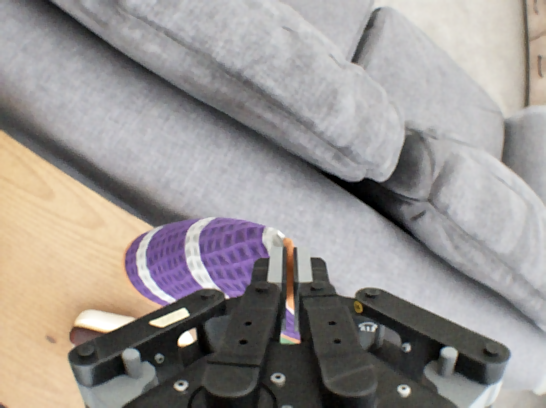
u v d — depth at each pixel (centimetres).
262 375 9.3
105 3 37.4
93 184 56.6
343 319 11.1
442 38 182.7
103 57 42.4
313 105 42.9
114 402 9.1
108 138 41.7
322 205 50.4
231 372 8.6
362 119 45.2
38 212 41.8
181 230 28.0
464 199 48.7
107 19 37.9
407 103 98.5
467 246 52.2
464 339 10.4
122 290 44.4
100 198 45.4
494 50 205.0
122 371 10.3
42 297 40.1
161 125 43.7
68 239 42.8
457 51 186.0
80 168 52.2
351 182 74.9
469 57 189.9
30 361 37.7
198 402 8.6
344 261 50.3
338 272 50.3
